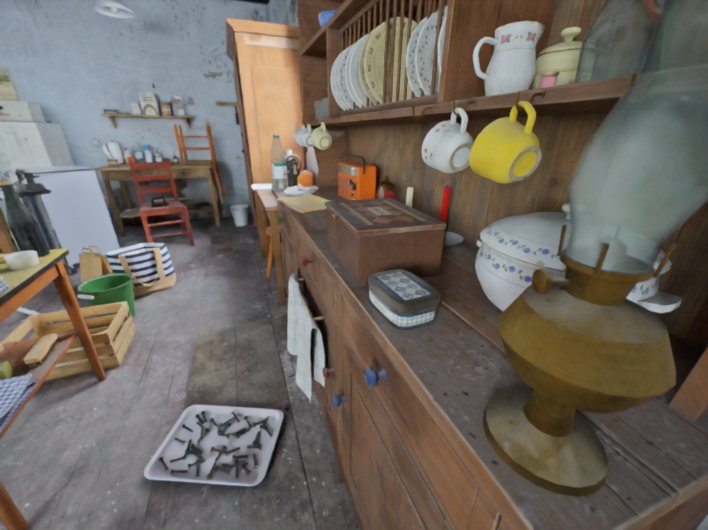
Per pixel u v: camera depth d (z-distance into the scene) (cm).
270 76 255.8
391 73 86.7
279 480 113.3
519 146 39.8
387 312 52.8
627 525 26.1
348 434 91.4
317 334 101.4
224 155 428.4
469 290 64.3
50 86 344.1
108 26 342.2
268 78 255.8
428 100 71.3
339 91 117.3
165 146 401.1
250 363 170.1
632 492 28.4
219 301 232.3
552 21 61.8
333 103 126.3
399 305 49.3
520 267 43.9
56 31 330.4
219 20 373.0
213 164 383.2
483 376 41.6
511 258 44.5
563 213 50.9
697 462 31.1
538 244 42.7
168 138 399.1
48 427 133.2
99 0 264.7
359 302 59.6
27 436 129.3
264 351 179.4
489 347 47.2
